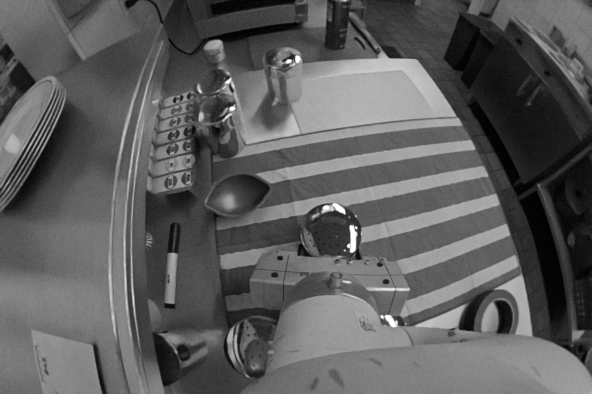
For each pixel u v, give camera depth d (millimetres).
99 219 186
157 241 367
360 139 427
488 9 2296
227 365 295
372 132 433
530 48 814
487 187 386
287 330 134
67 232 182
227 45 710
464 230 358
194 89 370
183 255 358
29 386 105
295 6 661
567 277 853
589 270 765
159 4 685
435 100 470
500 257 335
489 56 1199
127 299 163
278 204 385
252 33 734
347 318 133
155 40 303
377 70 505
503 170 1425
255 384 50
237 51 691
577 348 704
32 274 163
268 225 373
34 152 193
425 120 445
